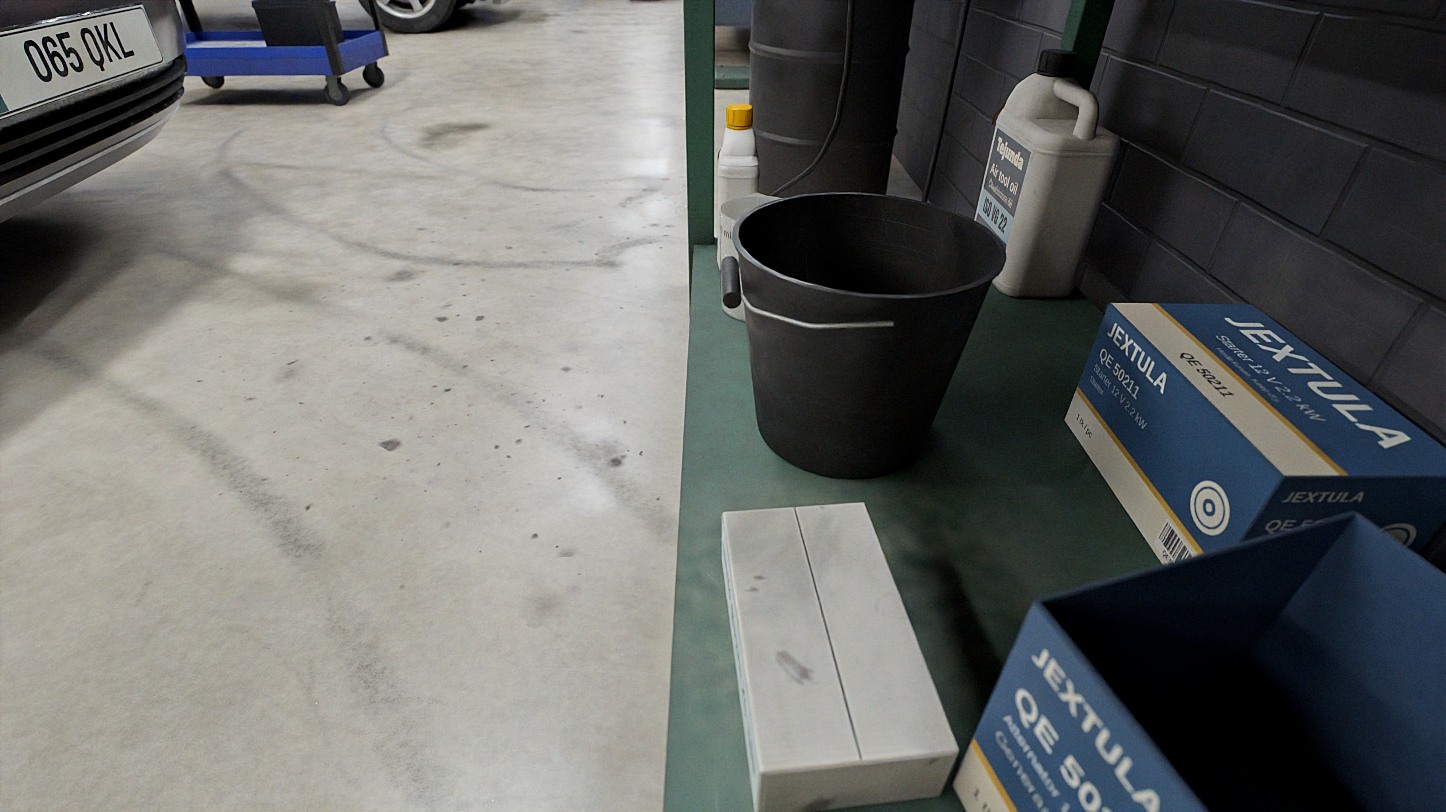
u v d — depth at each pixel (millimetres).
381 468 977
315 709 677
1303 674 416
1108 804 294
